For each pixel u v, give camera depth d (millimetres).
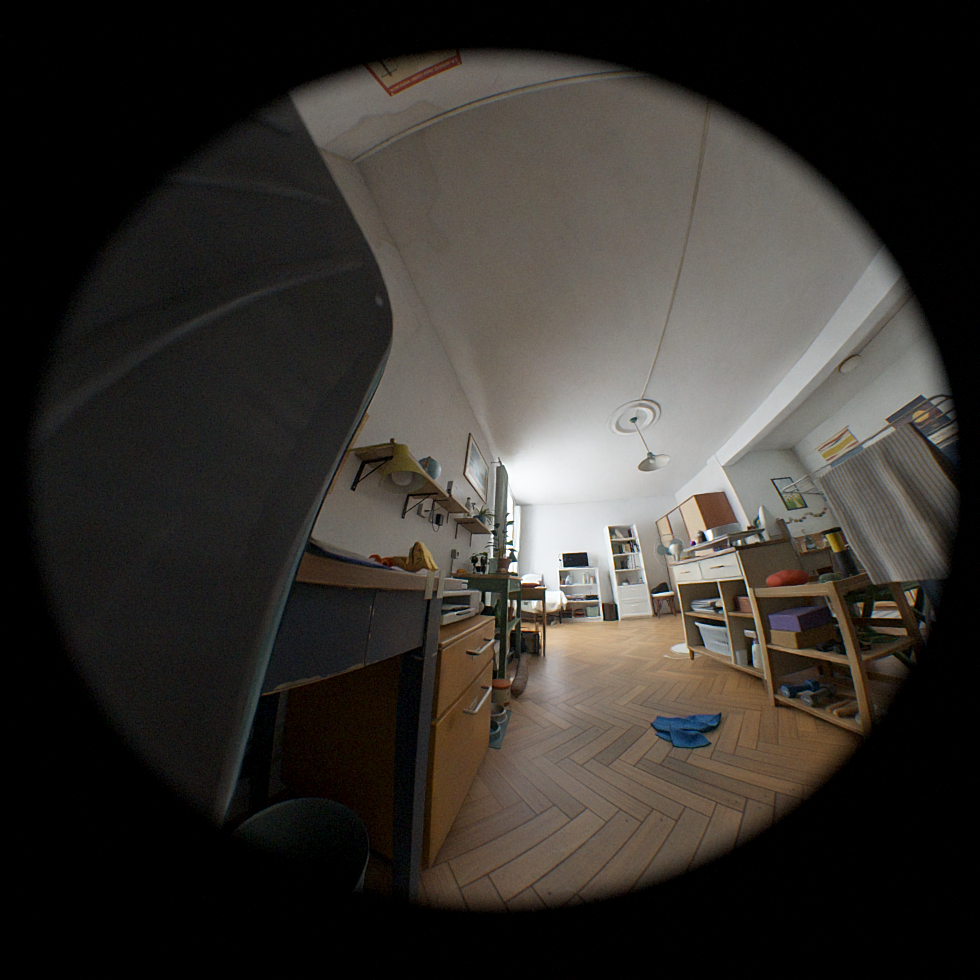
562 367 1761
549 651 1697
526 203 701
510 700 848
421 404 1265
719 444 2423
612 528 3992
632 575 3492
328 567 134
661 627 2083
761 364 1264
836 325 643
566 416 2325
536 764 402
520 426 2533
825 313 661
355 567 159
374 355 100
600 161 456
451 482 1438
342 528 658
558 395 2064
